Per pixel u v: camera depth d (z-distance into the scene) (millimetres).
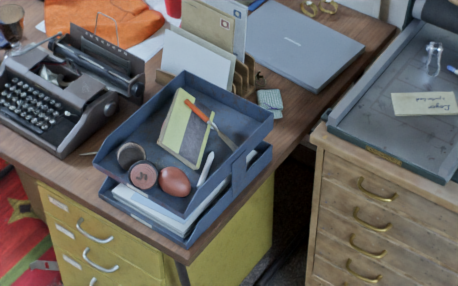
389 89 2112
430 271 2129
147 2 2568
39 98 2247
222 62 2169
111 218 2031
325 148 2050
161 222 1989
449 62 2176
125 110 2260
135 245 2160
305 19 2472
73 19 2514
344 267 2341
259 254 2730
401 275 2210
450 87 2114
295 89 2308
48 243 2891
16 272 2813
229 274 2582
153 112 2095
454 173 1953
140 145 1959
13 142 2186
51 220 2368
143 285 2275
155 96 2071
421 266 2138
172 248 1957
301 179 3076
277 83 2325
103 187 2053
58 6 2557
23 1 2579
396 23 2494
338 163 2084
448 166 1906
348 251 2280
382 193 2056
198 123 2008
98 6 2554
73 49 2250
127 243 2179
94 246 2307
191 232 1983
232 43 2167
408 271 2181
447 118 2042
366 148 2003
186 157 1945
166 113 2097
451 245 2025
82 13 2532
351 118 2045
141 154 1932
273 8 2507
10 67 2245
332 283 2417
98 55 2265
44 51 2301
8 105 2215
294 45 2395
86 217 2227
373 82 2128
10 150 2168
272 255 2853
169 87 2106
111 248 2252
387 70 2158
